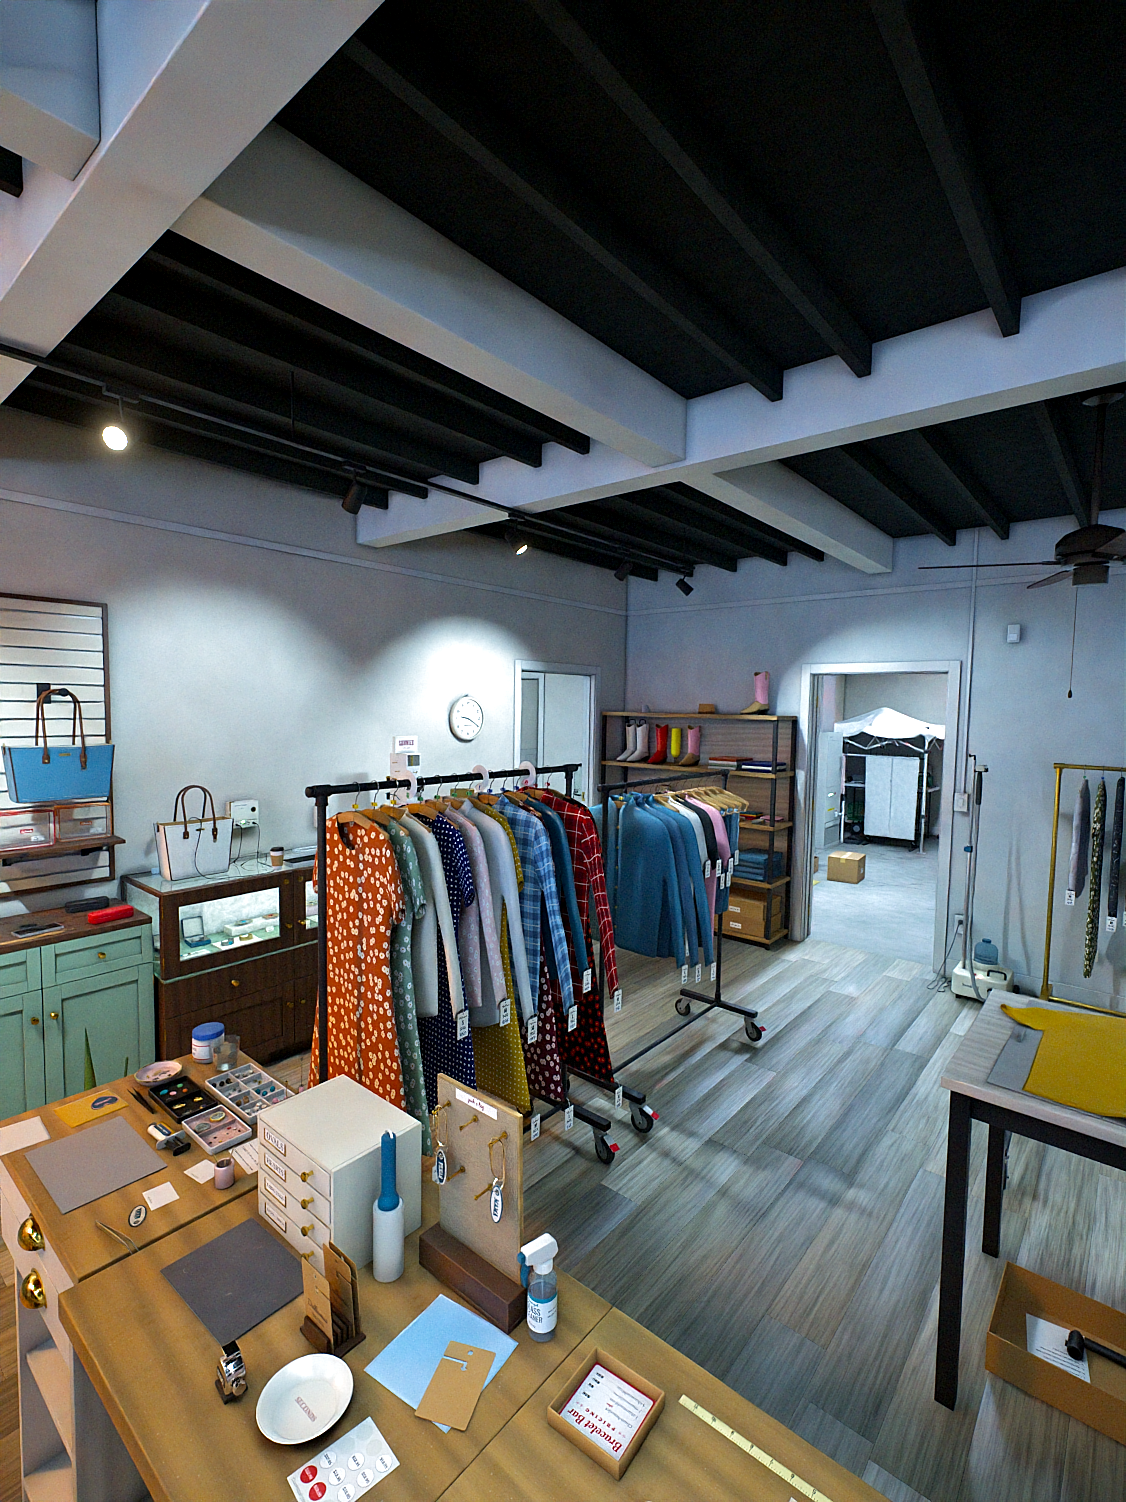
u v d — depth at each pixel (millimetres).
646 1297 2148
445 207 1700
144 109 1134
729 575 5708
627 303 2091
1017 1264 2303
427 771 4715
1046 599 4350
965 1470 1678
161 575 3399
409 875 1998
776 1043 3785
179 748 3506
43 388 2737
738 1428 885
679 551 4983
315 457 3258
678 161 1416
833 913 6208
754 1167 2762
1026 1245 2385
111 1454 1113
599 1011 2606
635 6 1207
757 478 3237
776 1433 879
